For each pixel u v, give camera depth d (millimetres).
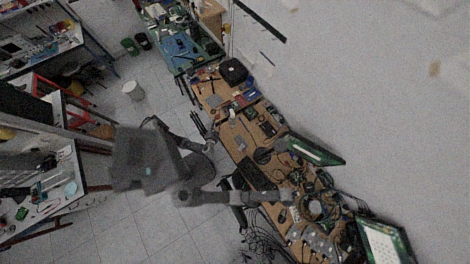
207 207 1594
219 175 1730
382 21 367
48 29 1634
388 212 675
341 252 820
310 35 590
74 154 1022
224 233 1497
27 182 934
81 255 1368
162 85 2211
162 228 1499
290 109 1035
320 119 813
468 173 355
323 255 828
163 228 1500
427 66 334
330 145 843
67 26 1642
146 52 2501
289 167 1046
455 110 326
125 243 1430
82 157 1127
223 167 1765
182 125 1961
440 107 349
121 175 350
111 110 2040
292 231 864
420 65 345
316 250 822
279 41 768
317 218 906
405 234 581
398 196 587
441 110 350
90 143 1244
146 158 412
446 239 481
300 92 848
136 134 413
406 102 414
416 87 375
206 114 2026
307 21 565
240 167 1022
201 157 1550
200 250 1430
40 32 1611
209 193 667
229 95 1268
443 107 344
